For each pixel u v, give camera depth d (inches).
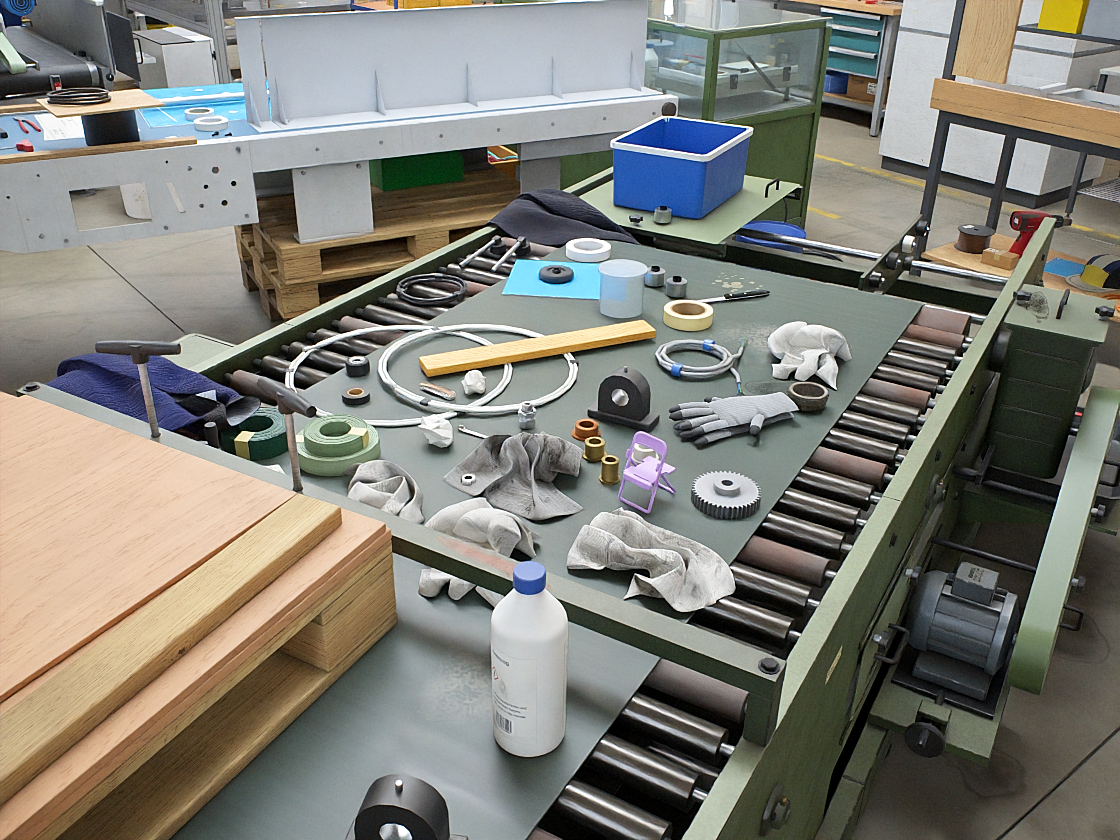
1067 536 85.55
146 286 183.53
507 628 45.47
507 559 54.27
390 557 54.49
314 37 151.36
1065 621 107.69
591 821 46.48
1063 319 90.72
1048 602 82.69
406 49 158.46
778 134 194.07
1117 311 158.86
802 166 202.11
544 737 48.14
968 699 84.82
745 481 68.71
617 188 123.02
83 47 231.44
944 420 77.31
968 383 85.33
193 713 43.59
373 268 160.33
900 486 69.11
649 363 86.21
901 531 72.38
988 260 175.65
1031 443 93.40
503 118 159.33
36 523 52.24
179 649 44.14
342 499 58.94
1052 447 92.58
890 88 252.20
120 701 41.65
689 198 119.19
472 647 55.26
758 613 58.49
